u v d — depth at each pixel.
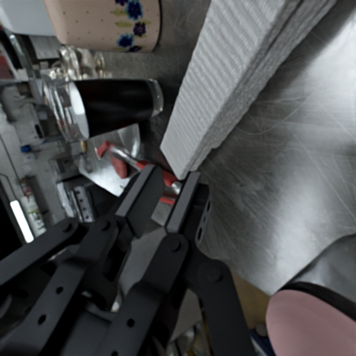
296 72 0.164
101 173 0.910
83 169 1.333
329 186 0.170
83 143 0.992
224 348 0.067
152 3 0.264
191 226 0.102
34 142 6.711
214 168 0.281
